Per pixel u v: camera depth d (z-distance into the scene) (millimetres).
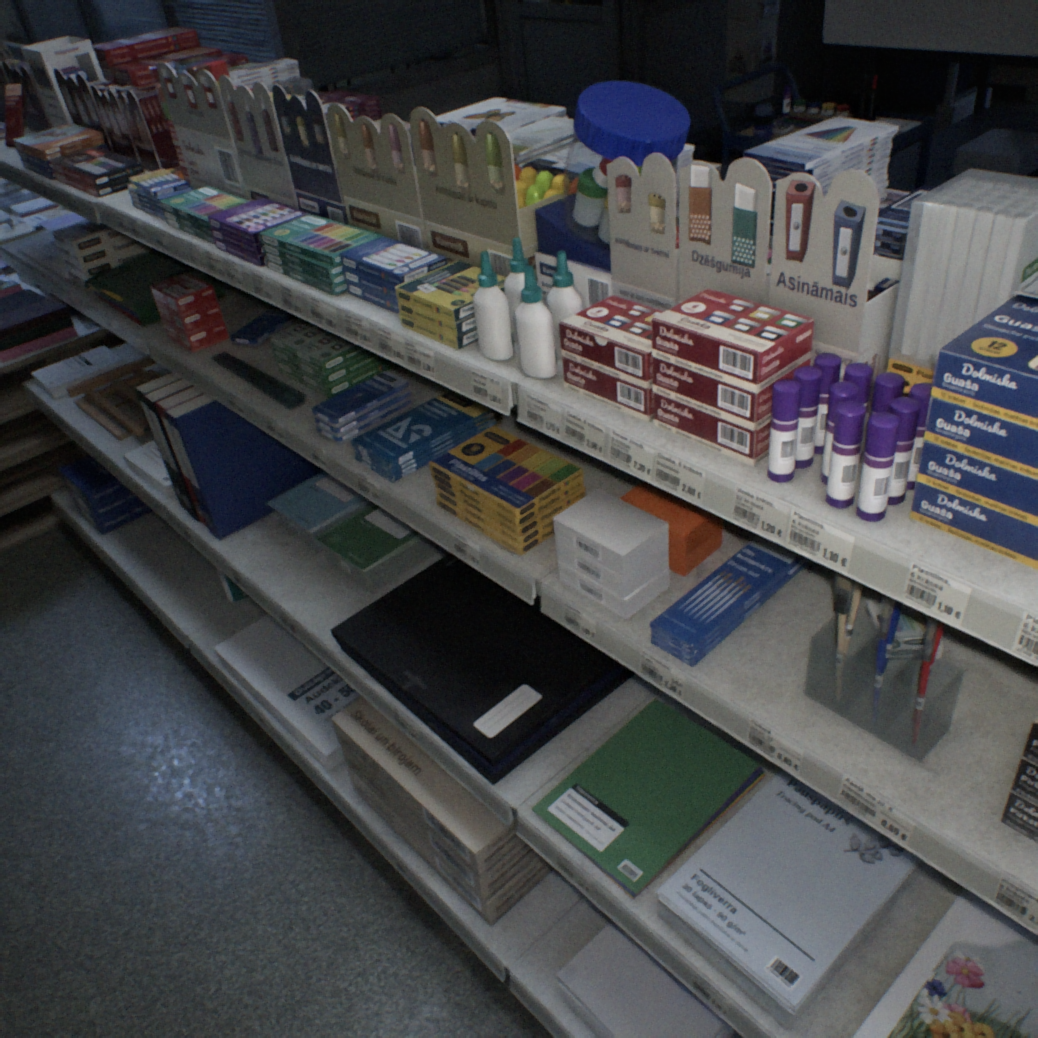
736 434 892
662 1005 1494
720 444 914
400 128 1224
